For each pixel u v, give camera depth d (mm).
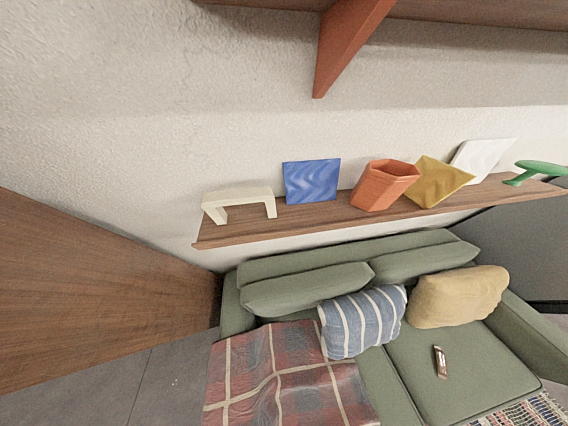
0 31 126
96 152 219
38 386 821
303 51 171
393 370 631
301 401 552
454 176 281
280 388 547
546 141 404
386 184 268
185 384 829
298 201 352
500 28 186
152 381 837
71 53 142
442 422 531
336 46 137
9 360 193
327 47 151
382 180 268
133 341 344
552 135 387
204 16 139
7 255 208
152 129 208
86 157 223
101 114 184
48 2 120
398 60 194
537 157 466
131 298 360
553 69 242
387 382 595
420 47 187
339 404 547
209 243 262
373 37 172
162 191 303
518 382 598
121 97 175
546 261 644
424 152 351
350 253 714
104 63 151
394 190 281
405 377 616
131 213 340
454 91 242
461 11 142
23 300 212
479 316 683
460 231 917
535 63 229
